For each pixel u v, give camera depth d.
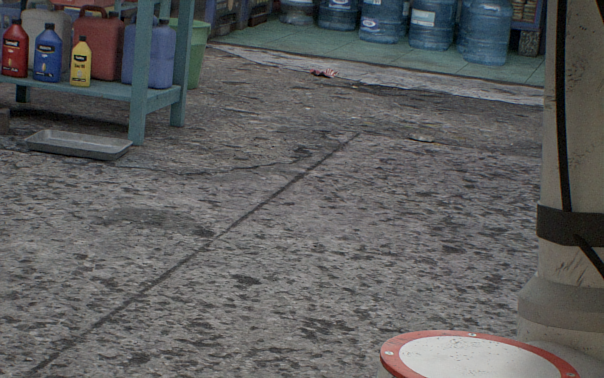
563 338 0.868
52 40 5.382
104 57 5.559
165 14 8.100
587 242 0.857
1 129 5.226
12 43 5.429
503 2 9.156
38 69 5.425
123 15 8.523
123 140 5.190
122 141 5.191
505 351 0.839
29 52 5.636
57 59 5.404
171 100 5.588
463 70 8.241
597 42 0.838
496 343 0.852
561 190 0.854
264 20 9.580
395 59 8.429
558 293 0.874
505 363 0.818
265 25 9.457
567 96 0.857
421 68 8.147
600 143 0.847
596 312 0.854
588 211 0.858
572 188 0.863
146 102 5.273
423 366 0.799
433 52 8.931
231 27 8.882
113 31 5.525
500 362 0.819
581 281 0.867
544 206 0.885
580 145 0.855
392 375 0.791
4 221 4.071
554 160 0.873
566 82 0.857
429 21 8.916
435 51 8.992
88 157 4.991
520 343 0.856
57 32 5.579
